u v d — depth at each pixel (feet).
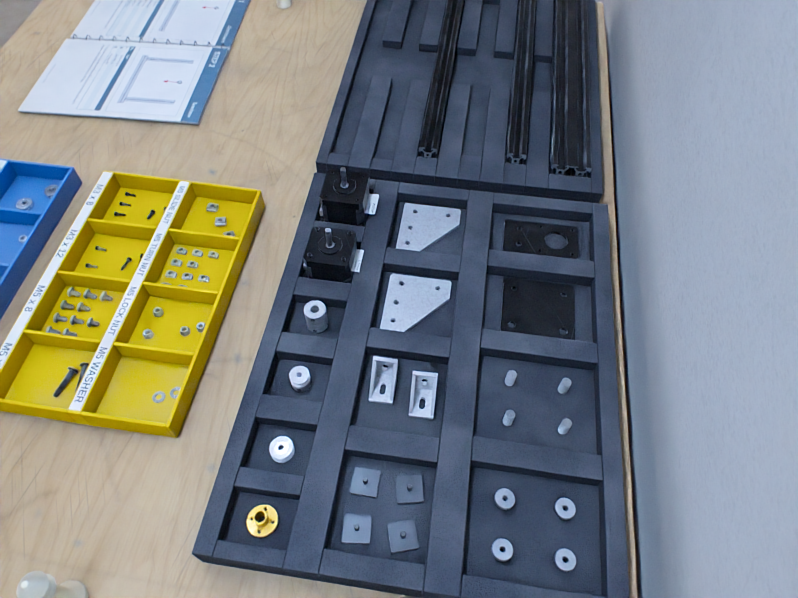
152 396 1.702
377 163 2.129
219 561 1.425
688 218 1.617
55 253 1.894
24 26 2.697
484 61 2.503
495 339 1.713
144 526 1.522
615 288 1.934
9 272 1.860
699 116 1.634
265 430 1.607
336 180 1.927
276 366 1.711
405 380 1.690
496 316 1.810
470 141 2.241
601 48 2.632
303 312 1.813
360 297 1.789
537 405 1.652
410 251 1.887
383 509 1.496
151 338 1.808
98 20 2.706
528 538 1.463
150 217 2.066
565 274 1.843
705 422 1.358
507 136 2.245
